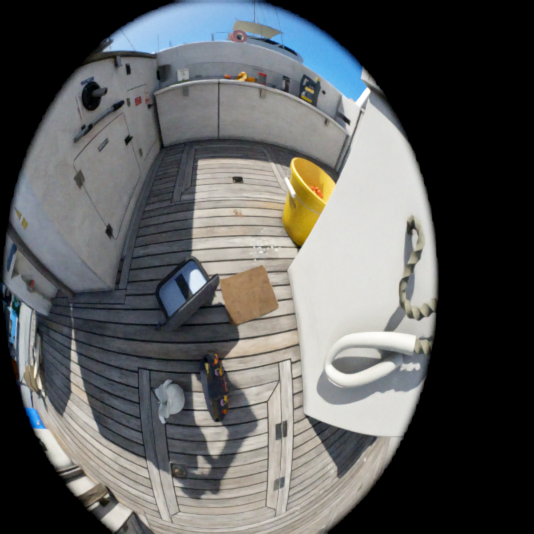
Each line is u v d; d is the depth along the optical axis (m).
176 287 0.532
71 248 0.265
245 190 0.744
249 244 0.611
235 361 0.455
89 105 0.138
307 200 0.427
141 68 0.317
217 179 0.773
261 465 0.311
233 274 0.562
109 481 0.184
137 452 0.304
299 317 0.474
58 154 0.107
